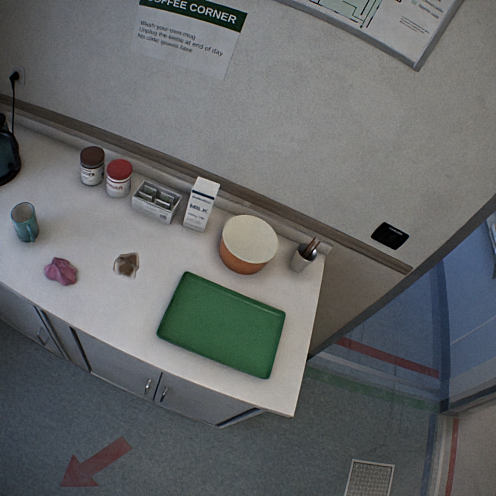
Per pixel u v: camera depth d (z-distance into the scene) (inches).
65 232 36.29
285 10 25.66
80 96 37.87
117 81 35.32
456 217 37.26
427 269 45.08
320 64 29.07
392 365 83.12
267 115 34.94
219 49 30.17
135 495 47.61
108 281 35.02
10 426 45.44
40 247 34.00
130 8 27.76
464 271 95.74
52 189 38.85
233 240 39.42
